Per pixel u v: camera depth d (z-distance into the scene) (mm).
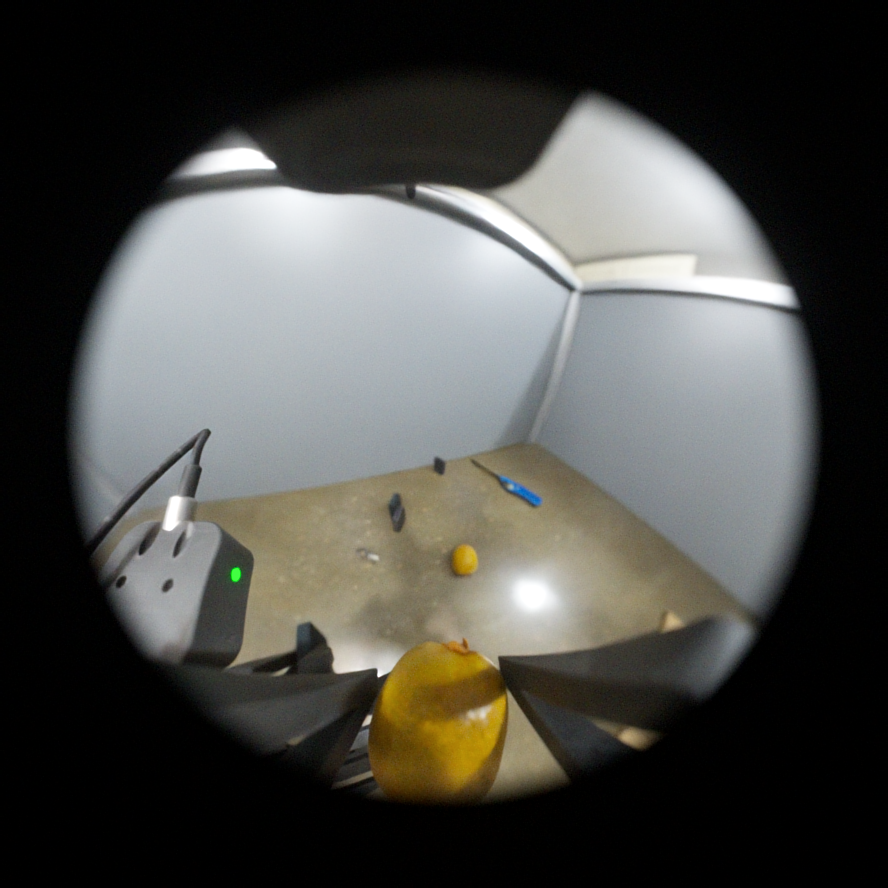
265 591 154
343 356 283
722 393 143
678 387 238
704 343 158
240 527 228
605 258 580
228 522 224
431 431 474
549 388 614
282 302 184
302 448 327
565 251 674
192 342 124
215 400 187
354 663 112
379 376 336
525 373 524
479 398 490
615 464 426
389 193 150
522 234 249
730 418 132
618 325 345
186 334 112
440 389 418
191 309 102
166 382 115
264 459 290
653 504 308
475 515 379
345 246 181
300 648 57
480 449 618
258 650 80
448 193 164
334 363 281
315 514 318
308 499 349
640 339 300
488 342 405
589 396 489
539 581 237
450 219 211
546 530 340
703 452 193
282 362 232
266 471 303
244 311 157
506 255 292
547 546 302
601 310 375
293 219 119
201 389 164
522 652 136
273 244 127
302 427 307
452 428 503
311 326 229
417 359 353
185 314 98
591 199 271
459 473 515
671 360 240
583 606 181
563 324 487
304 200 107
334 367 285
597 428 478
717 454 162
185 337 113
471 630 171
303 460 341
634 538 284
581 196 278
